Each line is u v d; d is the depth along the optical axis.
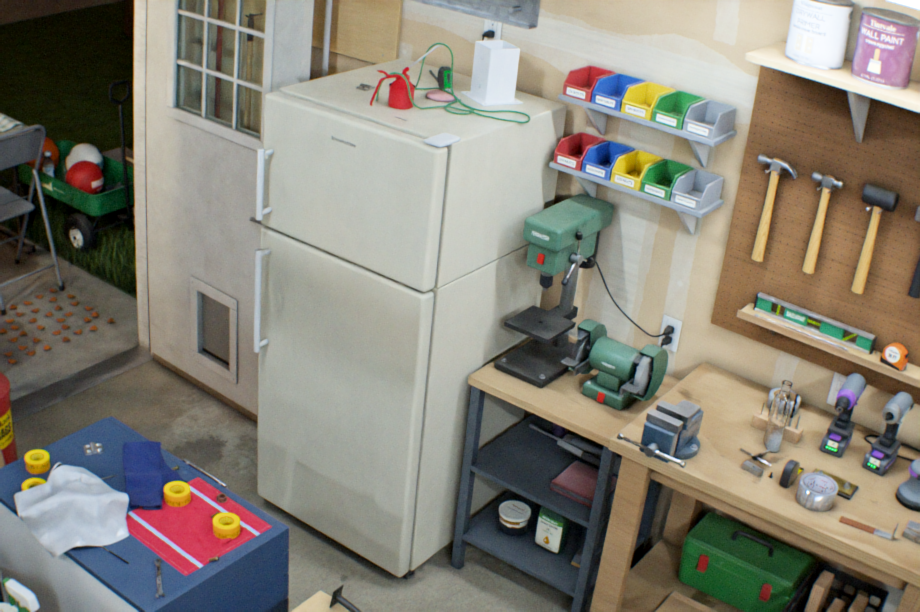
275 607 2.838
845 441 3.313
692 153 3.574
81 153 6.181
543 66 3.803
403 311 3.504
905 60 2.888
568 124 3.817
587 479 3.825
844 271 3.359
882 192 3.149
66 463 2.891
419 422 3.662
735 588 3.649
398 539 3.855
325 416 3.878
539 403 3.642
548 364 3.822
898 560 2.875
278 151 3.616
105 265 5.835
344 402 3.797
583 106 3.592
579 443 3.978
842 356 3.333
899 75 2.903
